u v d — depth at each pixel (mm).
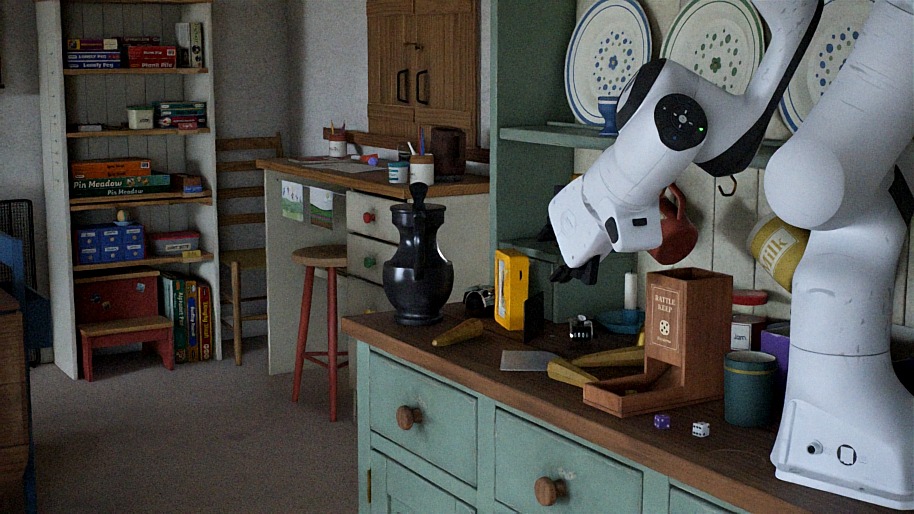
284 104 5880
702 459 1475
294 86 5822
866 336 1382
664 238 1896
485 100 4425
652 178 1490
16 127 5269
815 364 1401
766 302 1935
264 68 5805
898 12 1293
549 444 1747
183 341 5422
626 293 2134
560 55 2346
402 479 2139
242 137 5795
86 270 5397
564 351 1993
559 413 1683
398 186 4121
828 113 1334
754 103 1521
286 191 5050
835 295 1378
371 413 2220
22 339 3063
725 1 1989
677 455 1489
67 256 5094
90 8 5331
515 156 2324
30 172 5323
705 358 1700
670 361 1705
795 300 1423
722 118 1531
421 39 4717
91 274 5303
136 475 4031
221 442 4364
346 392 4990
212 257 5416
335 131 5372
